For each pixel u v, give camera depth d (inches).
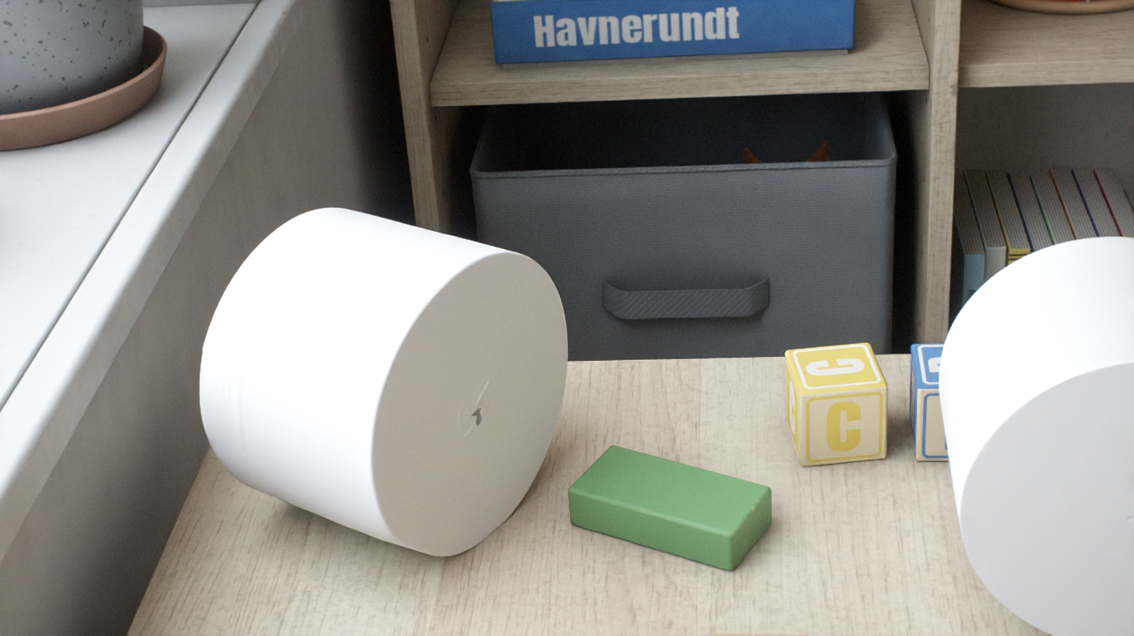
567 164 68.71
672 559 30.80
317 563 31.37
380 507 28.99
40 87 36.59
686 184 56.01
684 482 31.36
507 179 56.32
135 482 34.38
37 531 29.56
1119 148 67.70
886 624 28.95
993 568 27.45
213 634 29.87
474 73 55.12
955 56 52.17
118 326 31.07
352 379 28.62
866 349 33.30
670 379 35.88
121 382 33.73
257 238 43.53
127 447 33.98
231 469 31.31
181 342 37.42
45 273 32.03
